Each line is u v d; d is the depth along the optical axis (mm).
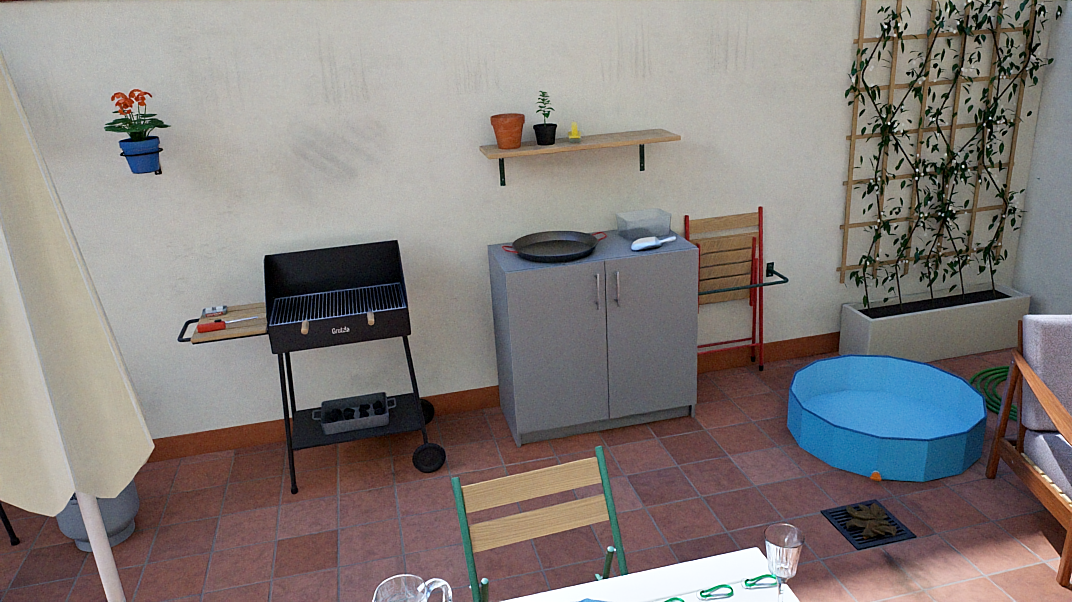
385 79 3534
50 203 1660
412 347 3970
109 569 1970
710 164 4024
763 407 4009
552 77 3701
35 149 1627
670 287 3672
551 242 3846
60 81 3245
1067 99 4182
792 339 4471
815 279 4388
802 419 3591
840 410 3925
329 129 3547
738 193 4112
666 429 3864
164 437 3821
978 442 3422
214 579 3016
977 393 3615
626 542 3087
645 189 3987
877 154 4227
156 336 3663
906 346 4303
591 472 2223
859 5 3936
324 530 3265
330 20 3405
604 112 3812
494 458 3707
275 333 3295
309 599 2884
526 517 2159
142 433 1847
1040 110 4355
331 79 3482
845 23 3949
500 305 3719
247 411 3879
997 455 3280
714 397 4138
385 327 3397
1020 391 3104
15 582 3062
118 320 3601
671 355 3790
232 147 3478
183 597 2934
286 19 3365
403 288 3622
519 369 3628
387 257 3668
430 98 3605
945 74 4168
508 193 3831
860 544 2988
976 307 4329
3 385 1684
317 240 3692
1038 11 4120
